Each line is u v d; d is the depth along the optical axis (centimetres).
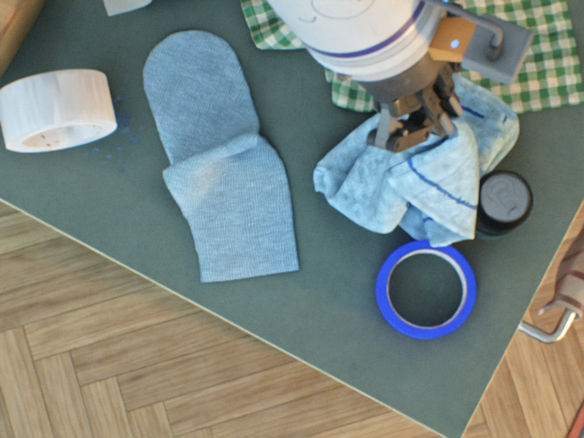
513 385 200.5
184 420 199.8
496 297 126.1
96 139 128.1
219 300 126.1
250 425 199.7
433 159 103.8
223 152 124.0
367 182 123.4
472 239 126.9
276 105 128.6
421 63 86.7
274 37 127.6
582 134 128.2
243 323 125.8
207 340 201.4
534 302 202.1
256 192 127.1
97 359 201.0
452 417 124.6
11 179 127.6
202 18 129.7
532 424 199.7
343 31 78.1
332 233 126.9
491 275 126.4
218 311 125.9
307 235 126.9
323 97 128.7
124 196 127.4
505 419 199.8
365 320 125.8
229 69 128.7
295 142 128.1
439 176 105.6
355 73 83.7
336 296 126.1
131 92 128.7
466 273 124.2
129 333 201.5
